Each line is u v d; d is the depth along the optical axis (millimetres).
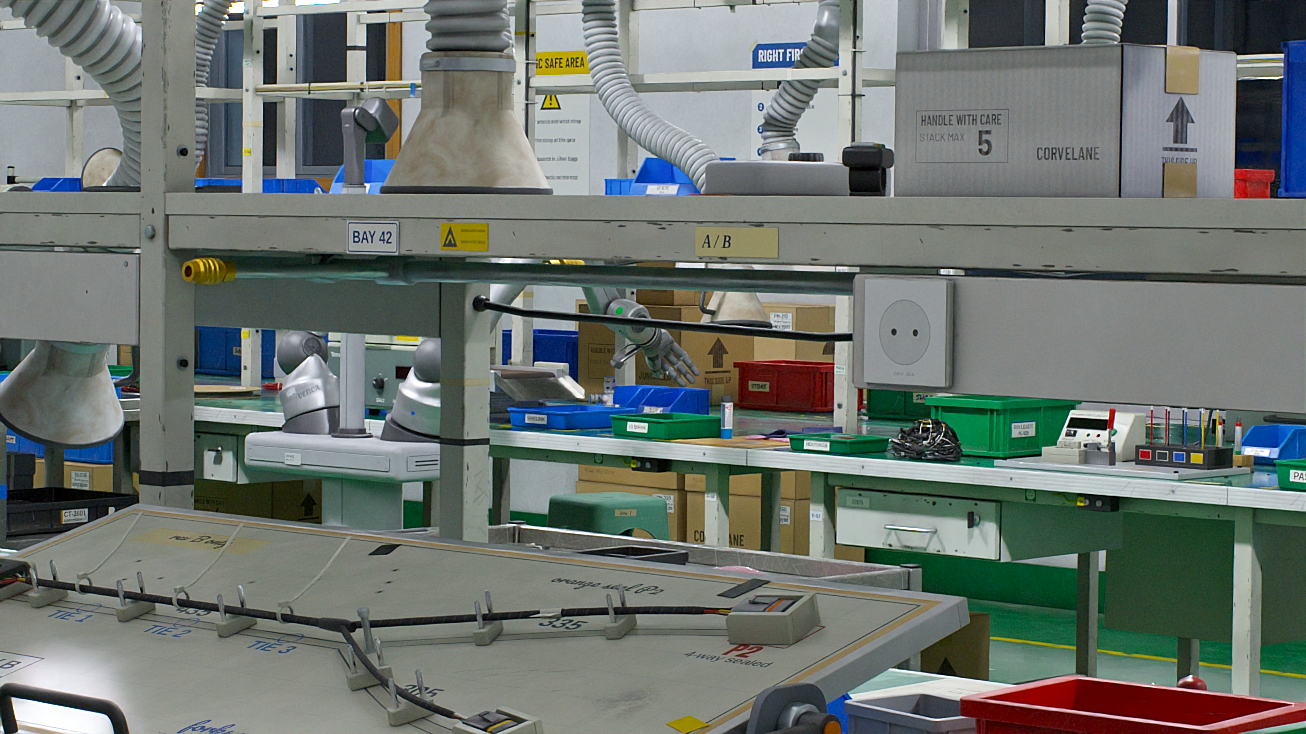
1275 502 5925
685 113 11846
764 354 11030
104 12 3764
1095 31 6972
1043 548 6559
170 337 3123
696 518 11270
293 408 6905
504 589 2552
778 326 10978
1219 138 2737
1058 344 2386
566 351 8619
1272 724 2673
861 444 6729
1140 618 7377
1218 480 6152
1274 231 2259
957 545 6507
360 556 2713
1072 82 2664
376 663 2424
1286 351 2251
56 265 3233
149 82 3123
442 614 2516
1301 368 2243
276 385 8818
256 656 2492
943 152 2759
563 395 7596
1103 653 9626
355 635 2501
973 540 6479
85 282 3201
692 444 6955
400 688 2295
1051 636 10004
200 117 9163
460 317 3412
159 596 2625
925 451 6564
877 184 2618
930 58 2767
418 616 2521
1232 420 7226
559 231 2746
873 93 11231
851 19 7221
